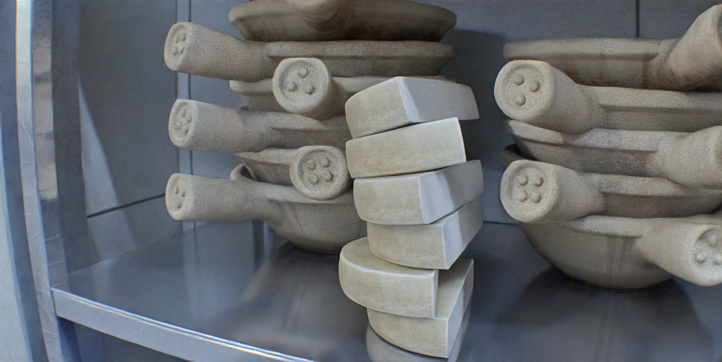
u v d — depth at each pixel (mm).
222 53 480
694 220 413
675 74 377
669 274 458
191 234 648
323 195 435
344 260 405
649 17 616
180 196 497
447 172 392
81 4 677
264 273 531
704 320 408
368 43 500
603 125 429
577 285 500
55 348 477
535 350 381
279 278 520
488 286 503
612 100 410
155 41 817
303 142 530
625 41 401
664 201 417
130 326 431
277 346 388
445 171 389
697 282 335
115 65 748
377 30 517
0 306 674
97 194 736
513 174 387
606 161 432
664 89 408
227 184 514
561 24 657
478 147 716
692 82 369
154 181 842
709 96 397
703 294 460
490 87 700
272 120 521
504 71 381
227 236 645
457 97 444
